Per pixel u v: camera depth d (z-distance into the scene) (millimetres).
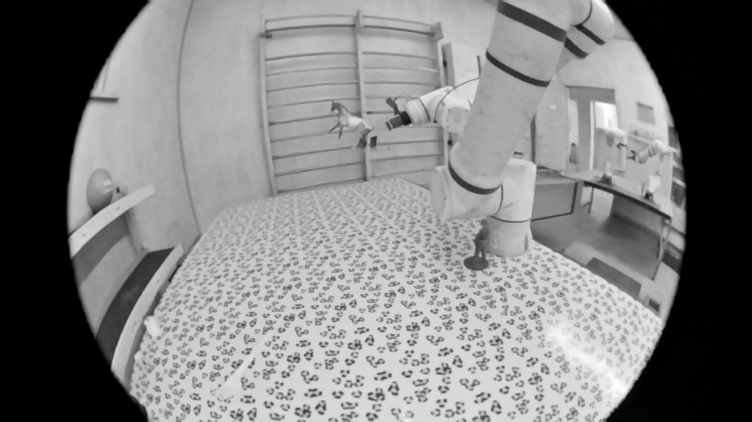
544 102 2701
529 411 215
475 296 528
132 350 469
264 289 603
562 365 274
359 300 560
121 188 670
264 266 721
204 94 1525
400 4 1821
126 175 763
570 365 264
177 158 1511
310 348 415
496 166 482
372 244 835
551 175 1772
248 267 714
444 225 940
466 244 778
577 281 483
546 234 1664
